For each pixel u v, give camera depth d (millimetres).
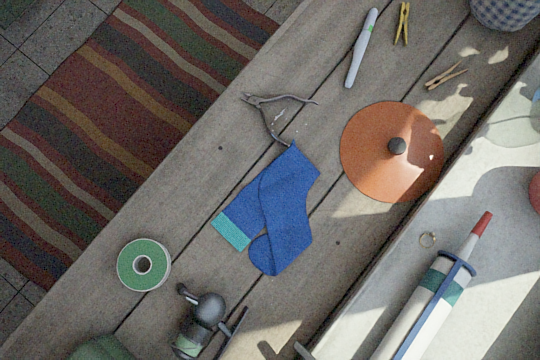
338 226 705
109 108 1633
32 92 1652
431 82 735
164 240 702
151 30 1683
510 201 646
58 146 1610
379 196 710
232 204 709
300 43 758
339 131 732
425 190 712
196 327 631
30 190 1582
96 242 702
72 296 688
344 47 757
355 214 708
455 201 646
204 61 1662
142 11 1699
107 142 1611
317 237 702
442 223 641
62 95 1643
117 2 1712
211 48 1671
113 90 1643
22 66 1669
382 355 571
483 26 762
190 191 716
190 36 1680
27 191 1581
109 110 1632
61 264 1538
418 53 754
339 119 735
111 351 620
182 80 1651
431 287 584
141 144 1607
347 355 611
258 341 676
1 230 1558
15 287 1532
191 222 707
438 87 744
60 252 1545
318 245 700
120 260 677
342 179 718
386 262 632
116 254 699
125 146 1608
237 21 1690
